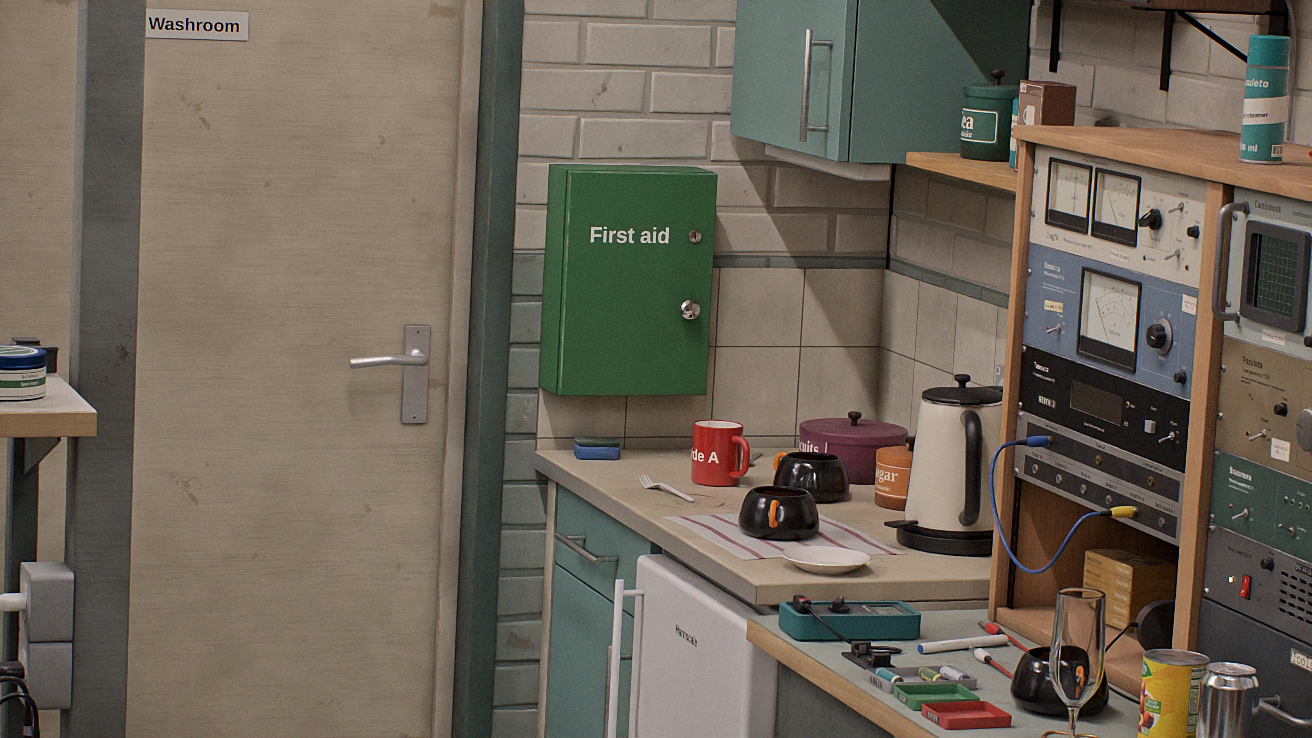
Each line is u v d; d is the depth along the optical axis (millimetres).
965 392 4749
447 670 5485
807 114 4999
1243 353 3846
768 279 5487
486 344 5338
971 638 4287
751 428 5519
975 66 5033
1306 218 3714
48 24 5126
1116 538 4490
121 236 3399
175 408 5287
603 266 5276
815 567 4537
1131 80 4746
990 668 4187
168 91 5204
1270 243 3801
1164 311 4025
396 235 5363
